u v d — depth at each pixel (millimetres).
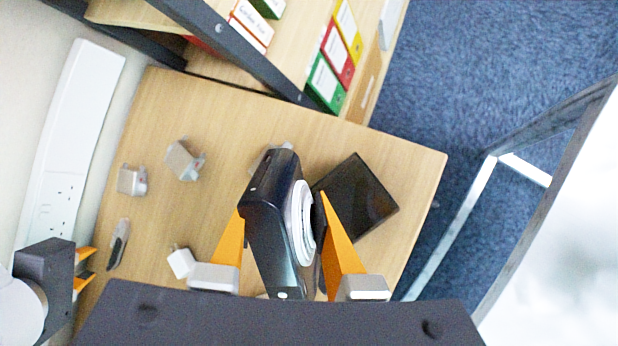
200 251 481
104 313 71
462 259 1093
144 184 521
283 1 553
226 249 116
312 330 78
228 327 76
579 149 350
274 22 575
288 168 163
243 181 468
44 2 357
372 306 88
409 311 87
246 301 85
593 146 341
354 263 118
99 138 550
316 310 85
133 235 538
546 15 1056
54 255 301
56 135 433
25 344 234
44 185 433
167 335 70
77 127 465
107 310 72
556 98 1019
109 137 572
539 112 1040
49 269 290
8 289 235
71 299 345
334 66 696
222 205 476
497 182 1078
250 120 475
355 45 781
